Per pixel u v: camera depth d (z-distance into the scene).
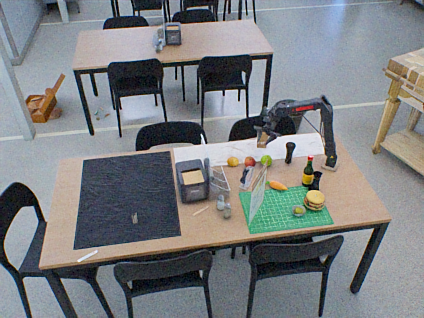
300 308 2.474
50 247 1.940
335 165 2.369
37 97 4.194
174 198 2.186
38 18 6.021
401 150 3.426
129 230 2.016
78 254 1.907
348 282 2.611
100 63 3.431
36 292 2.573
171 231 2.009
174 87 4.561
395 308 2.469
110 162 2.423
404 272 2.665
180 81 4.667
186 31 3.945
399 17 6.137
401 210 3.090
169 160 2.433
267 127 2.245
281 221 2.051
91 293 2.564
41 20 6.161
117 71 3.397
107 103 4.311
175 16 4.202
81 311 2.470
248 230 2.011
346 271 2.675
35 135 3.873
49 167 3.512
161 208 2.130
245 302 2.508
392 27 5.841
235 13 6.322
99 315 2.449
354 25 5.909
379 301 2.505
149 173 2.344
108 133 3.892
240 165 2.393
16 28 4.996
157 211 2.113
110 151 3.677
